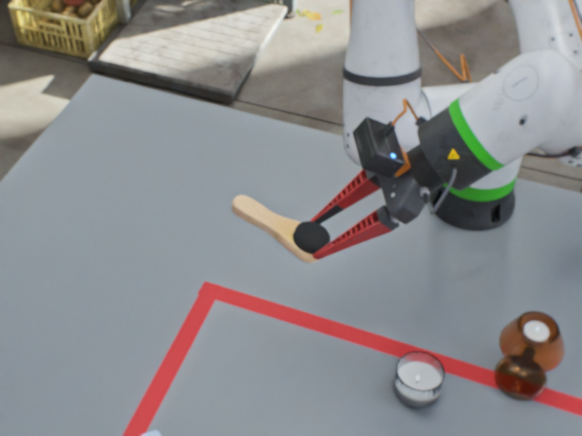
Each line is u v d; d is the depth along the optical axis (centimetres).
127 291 150.7
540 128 106.8
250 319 146.9
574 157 113.2
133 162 172.4
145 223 161.5
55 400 136.3
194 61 315.8
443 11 353.3
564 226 162.0
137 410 135.2
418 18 350.0
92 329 145.3
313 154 174.5
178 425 133.5
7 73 323.3
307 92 318.4
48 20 333.5
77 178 169.2
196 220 162.1
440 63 330.5
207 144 176.2
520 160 154.0
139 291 150.8
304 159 173.5
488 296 150.8
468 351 143.1
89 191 166.9
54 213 162.9
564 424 134.5
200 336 144.5
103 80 189.5
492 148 108.7
